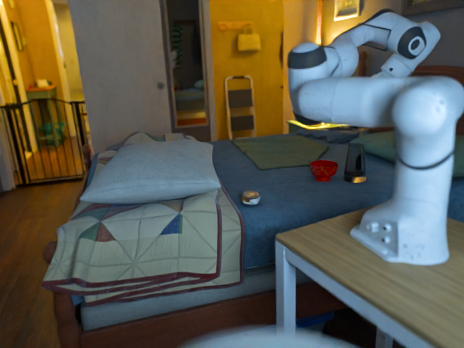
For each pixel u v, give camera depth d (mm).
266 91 5452
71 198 3419
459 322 672
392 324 708
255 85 5382
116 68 3552
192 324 1348
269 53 5312
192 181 1289
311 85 919
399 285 777
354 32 1191
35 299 2003
